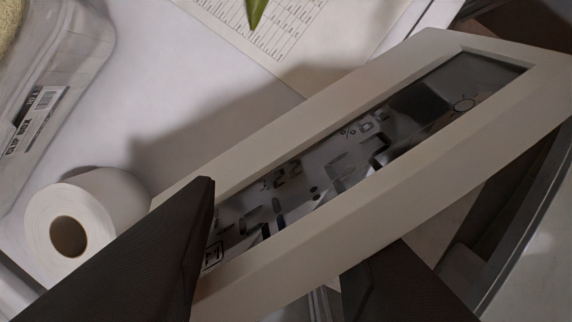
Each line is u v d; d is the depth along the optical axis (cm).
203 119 39.6
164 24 38.3
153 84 39.2
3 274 46.1
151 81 39.2
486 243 124.1
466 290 112.6
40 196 31.0
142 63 38.9
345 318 8.1
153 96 39.4
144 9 38.0
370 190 7.7
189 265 7.0
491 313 38.1
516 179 125.9
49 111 33.7
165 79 39.1
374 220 7.5
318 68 38.5
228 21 38.0
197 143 40.0
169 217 7.9
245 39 38.2
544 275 37.3
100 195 31.9
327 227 7.5
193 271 7.6
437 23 37.6
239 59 38.7
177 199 8.6
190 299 7.5
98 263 6.2
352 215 7.5
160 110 39.6
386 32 37.8
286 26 38.0
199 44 38.5
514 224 41.1
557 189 36.1
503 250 40.8
